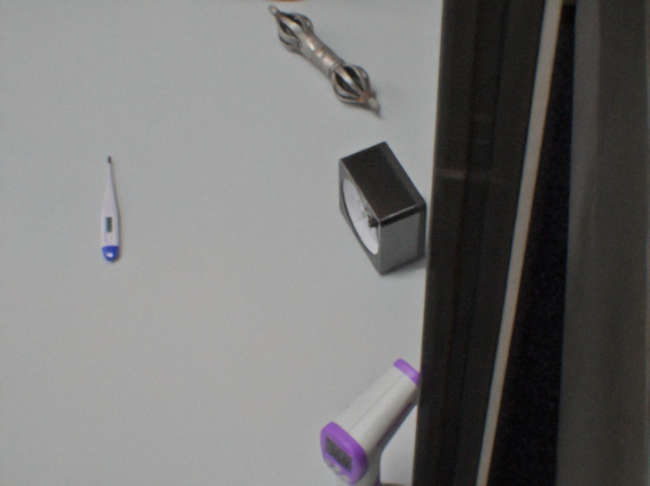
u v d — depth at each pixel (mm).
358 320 1395
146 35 1598
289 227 1455
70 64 1578
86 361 1376
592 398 1554
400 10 1610
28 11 1623
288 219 1460
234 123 1528
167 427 1337
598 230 1671
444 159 668
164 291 1417
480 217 716
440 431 882
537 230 2340
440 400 849
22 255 1443
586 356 1671
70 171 1498
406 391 1178
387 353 1375
